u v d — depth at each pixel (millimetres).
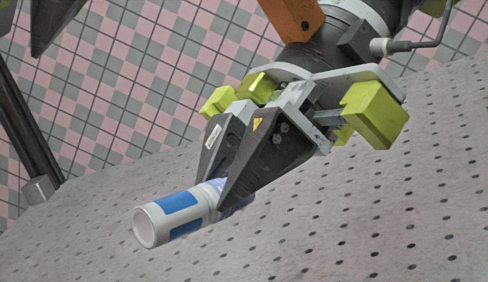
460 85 704
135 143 903
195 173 771
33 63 886
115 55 859
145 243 371
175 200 373
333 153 670
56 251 717
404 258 458
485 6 753
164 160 859
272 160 380
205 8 813
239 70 836
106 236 701
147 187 791
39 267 694
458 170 540
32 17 291
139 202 755
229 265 543
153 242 363
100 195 831
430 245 460
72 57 872
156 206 366
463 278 414
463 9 758
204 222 382
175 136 888
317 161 667
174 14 824
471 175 525
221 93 474
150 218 360
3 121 894
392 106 358
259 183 380
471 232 455
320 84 396
